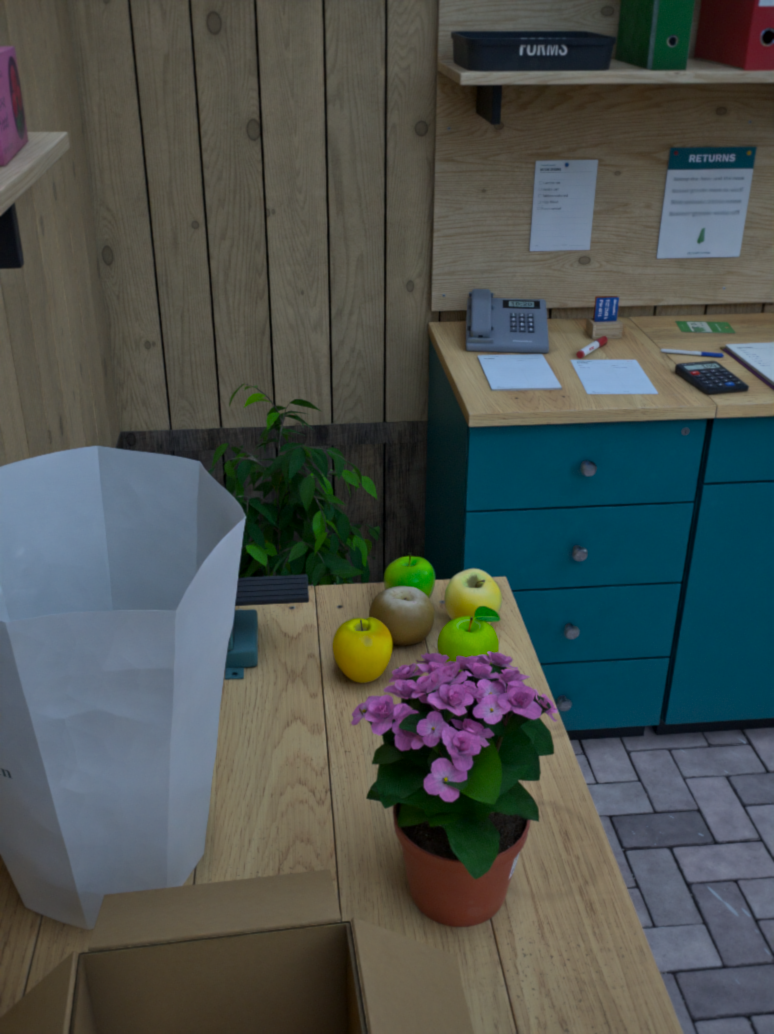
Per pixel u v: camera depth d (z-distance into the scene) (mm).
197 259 2514
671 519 2285
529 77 2084
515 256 2562
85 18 2255
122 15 2259
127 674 842
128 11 2259
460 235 2526
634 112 2433
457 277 2572
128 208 2445
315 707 1308
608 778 2509
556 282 2602
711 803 2433
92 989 784
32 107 1862
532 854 1094
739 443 2215
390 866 1079
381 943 785
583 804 1159
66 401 2045
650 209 2541
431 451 2705
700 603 2397
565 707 2457
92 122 2352
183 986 797
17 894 1045
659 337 2527
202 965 789
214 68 2324
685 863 2272
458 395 2219
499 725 945
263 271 2542
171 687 859
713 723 2646
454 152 2435
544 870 1075
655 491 2249
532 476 2204
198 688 928
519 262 2570
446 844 974
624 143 2463
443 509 2539
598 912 1028
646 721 2543
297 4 2281
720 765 2550
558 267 2585
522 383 2237
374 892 1049
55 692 832
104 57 2294
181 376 2645
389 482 2839
